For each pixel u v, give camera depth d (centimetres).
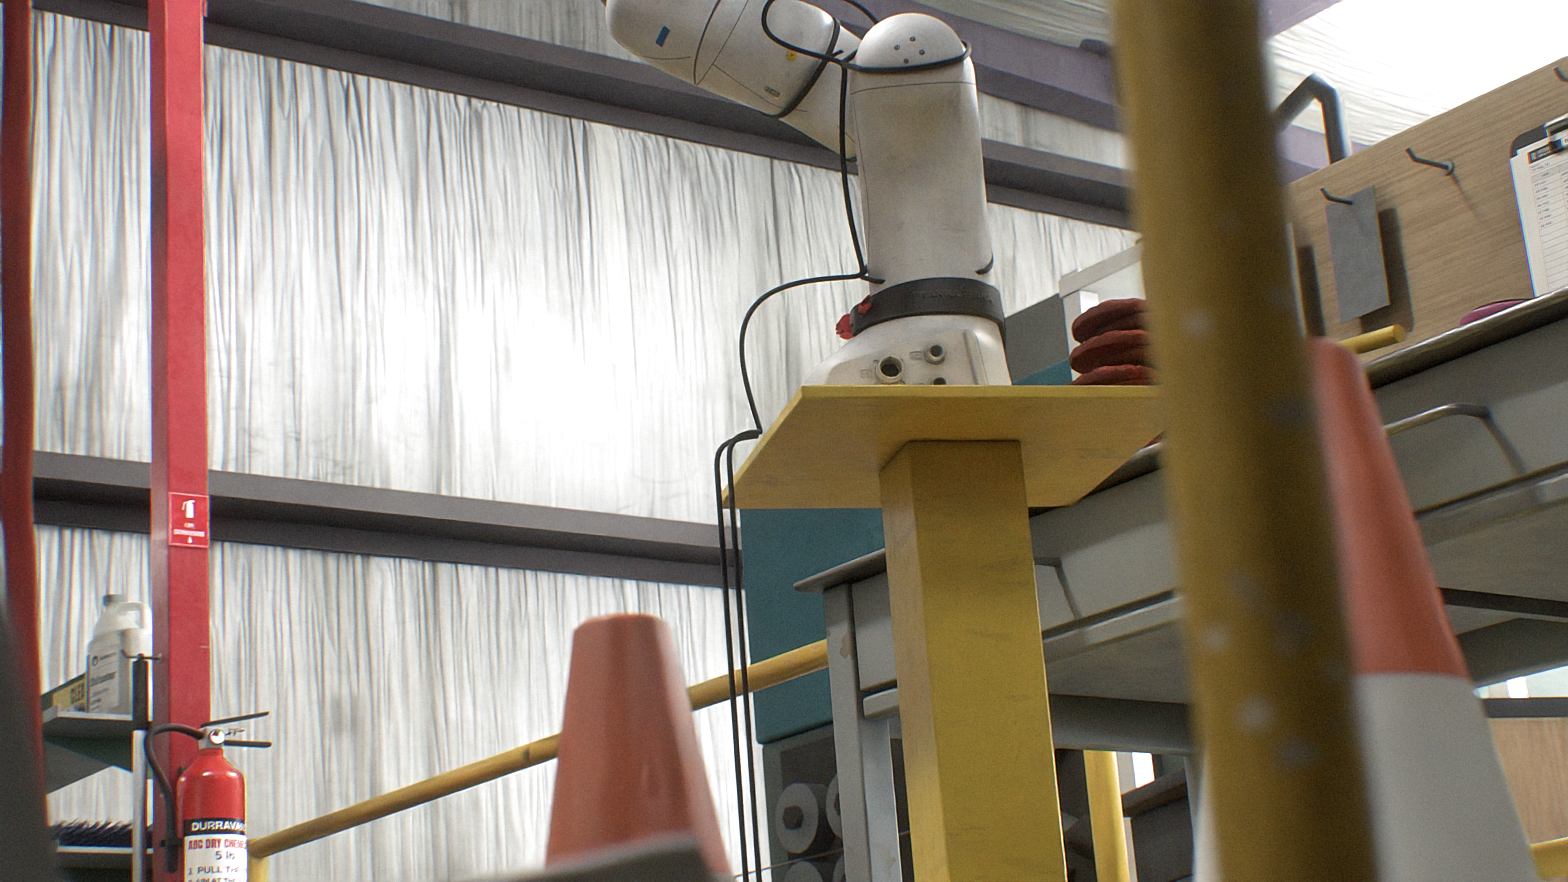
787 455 238.3
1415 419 233.3
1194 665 43.3
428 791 502.3
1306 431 43.6
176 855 453.2
